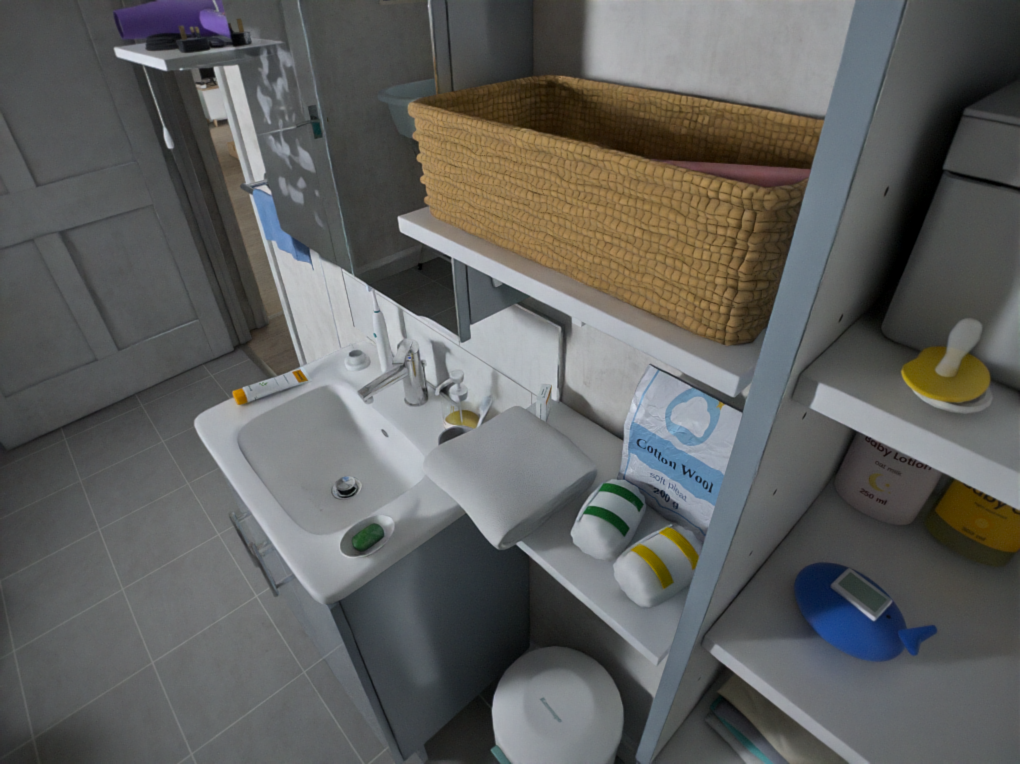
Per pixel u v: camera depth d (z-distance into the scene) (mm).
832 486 517
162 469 2239
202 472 2222
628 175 382
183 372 2767
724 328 386
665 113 551
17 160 1962
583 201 424
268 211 1373
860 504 488
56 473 2227
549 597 1322
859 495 485
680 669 431
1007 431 228
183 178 2420
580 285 471
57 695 1526
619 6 569
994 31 257
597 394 870
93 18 1944
